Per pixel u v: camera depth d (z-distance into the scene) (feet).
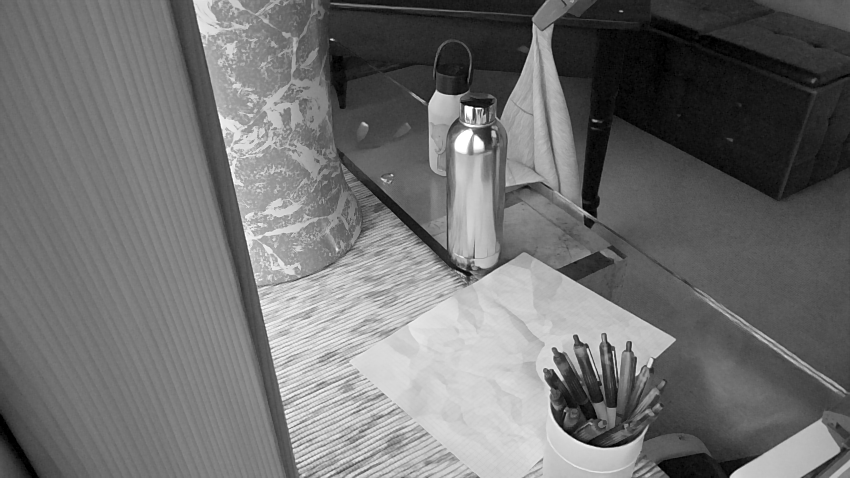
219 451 0.998
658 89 8.394
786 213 7.374
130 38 0.651
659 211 7.462
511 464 2.036
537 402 2.218
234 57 2.210
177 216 0.772
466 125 2.440
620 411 1.860
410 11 5.720
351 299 2.644
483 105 2.396
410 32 5.978
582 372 1.890
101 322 0.789
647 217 7.378
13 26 0.596
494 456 2.059
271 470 1.082
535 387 2.268
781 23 7.801
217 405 0.950
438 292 2.664
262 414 1.007
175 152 0.732
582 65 5.760
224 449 1.002
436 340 2.453
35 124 0.646
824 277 6.522
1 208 0.668
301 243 2.712
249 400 0.978
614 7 5.566
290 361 2.392
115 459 0.903
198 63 0.750
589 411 1.922
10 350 0.747
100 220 0.727
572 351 2.404
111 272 0.764
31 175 0.667
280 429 1.123
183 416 0.928
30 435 0.816
